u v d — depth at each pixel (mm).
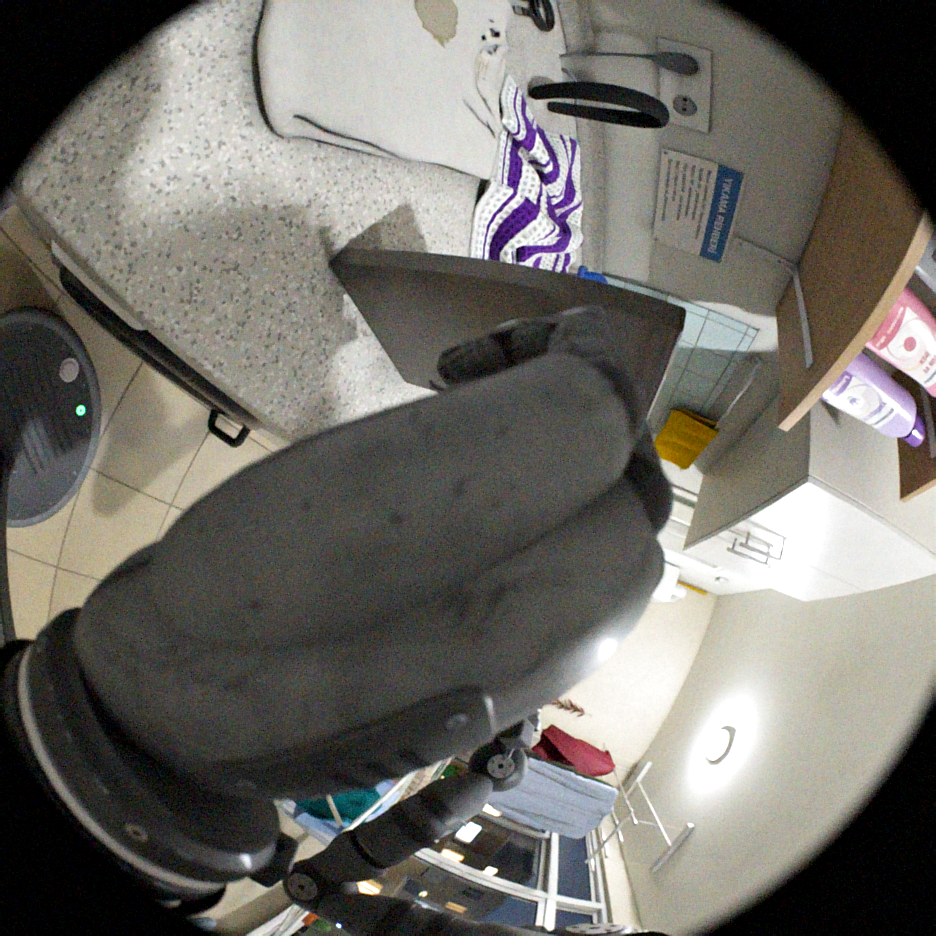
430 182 225
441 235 267
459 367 91
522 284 142
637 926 503
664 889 697
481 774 271
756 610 1942
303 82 88
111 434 669
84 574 636
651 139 370
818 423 480
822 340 305
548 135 321
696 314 653
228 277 137
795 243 359
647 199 487
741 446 884
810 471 458
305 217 157
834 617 1036
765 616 1778
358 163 165
